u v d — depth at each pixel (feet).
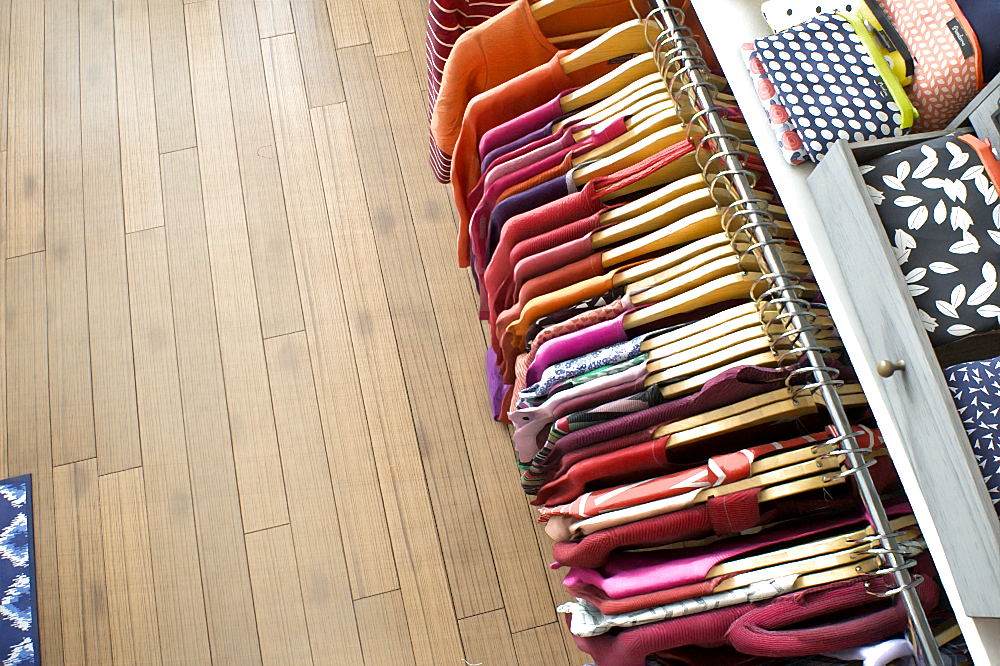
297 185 6.538
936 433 1.591
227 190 6.504
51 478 5.564
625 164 2.932
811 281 2.880
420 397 5.871
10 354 5.912
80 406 5.777
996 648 1.562
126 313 6.066
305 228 6.386
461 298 6.184
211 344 5.987
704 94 2.524
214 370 5.909
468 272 6.271
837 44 1.961
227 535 5.455
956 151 1.743
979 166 1.714
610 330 2.756
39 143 6.647
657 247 2.828
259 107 6.832
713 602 2.386
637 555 3.008
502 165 3.097
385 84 6.952
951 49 1.820
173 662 5.128
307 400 5.839
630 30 2.968
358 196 6.510
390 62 7.047
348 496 5.583
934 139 1.783
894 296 1.665
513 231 3.016
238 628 5.225
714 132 2.483
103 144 6.653
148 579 5.324
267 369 5.931
